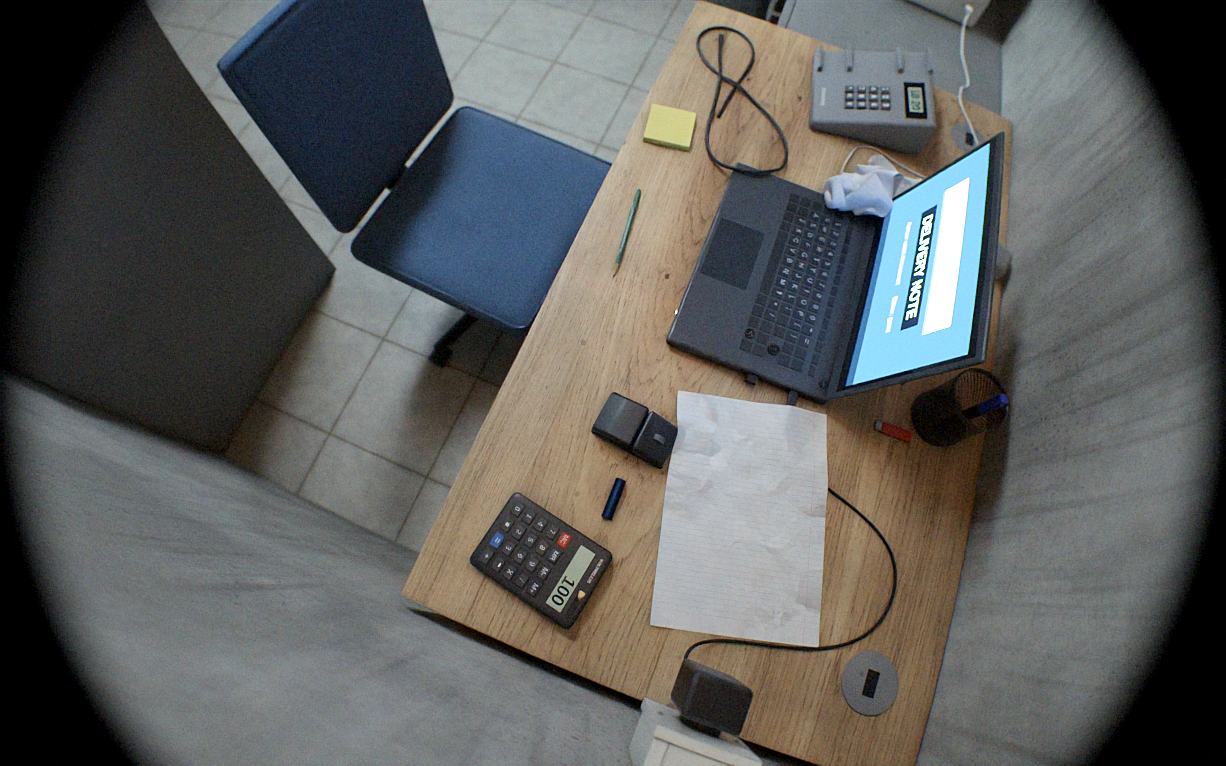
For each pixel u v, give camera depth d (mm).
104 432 757
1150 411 458
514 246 1105
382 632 490
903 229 713
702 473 687
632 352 737
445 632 606
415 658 456
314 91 833
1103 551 459
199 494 704
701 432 704
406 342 1508
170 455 905
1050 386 628
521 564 625
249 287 1255
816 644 623
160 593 315
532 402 706
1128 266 547
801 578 650
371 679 359
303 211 1633
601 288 767
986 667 551
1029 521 581
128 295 934
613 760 402
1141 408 471
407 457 1403
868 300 716
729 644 622
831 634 630
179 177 950
